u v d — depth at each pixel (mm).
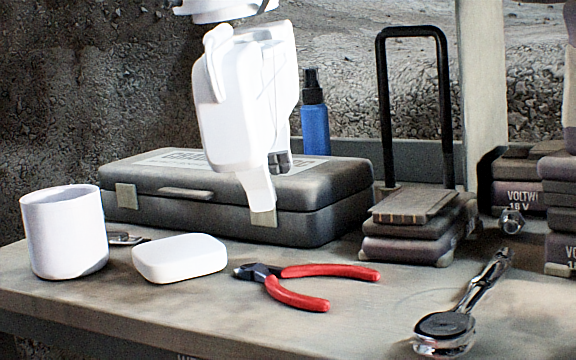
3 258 790
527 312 551
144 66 1775
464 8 750
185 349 588
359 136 1104
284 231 742
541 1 593
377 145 961
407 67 1071
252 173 559
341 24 1479
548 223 611
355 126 1102
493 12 815
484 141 808
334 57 1182
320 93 871
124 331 622
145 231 843
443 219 667
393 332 541
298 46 1250
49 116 1979
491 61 815
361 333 544
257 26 642
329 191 737
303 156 838
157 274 667
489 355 493
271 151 660
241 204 768
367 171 788
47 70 1973
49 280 711
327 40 1330
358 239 751
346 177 759
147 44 1760
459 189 895
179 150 939
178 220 825
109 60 1833
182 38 1705
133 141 1826
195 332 578
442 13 1804
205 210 798
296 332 556
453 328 479
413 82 1041
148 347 635
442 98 781
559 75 939
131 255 764
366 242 682
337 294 619
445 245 660
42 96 1992
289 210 806
